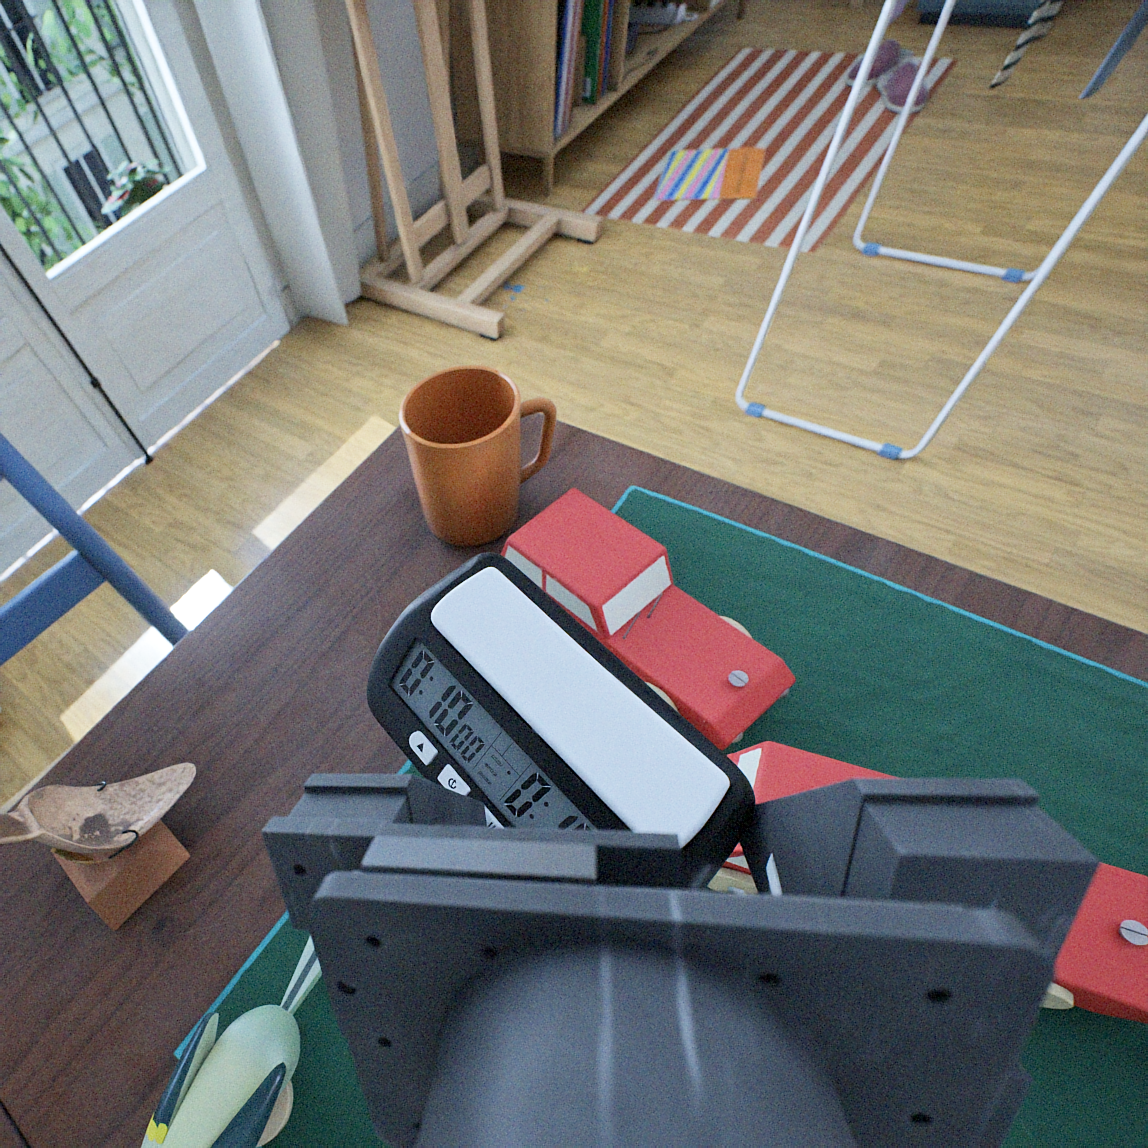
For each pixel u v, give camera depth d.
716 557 0.413
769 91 2.118
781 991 0.082
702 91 2.196
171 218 1.491
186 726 0.423
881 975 0.077
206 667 0.443
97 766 0.420
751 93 2.132
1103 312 1.417
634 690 0.189
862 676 0.358
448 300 1.768
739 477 1.374
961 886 0.091
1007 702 0.338
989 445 1.301
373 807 0.123
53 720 1.383
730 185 1.889
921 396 1.393
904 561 0.389
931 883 0.092
